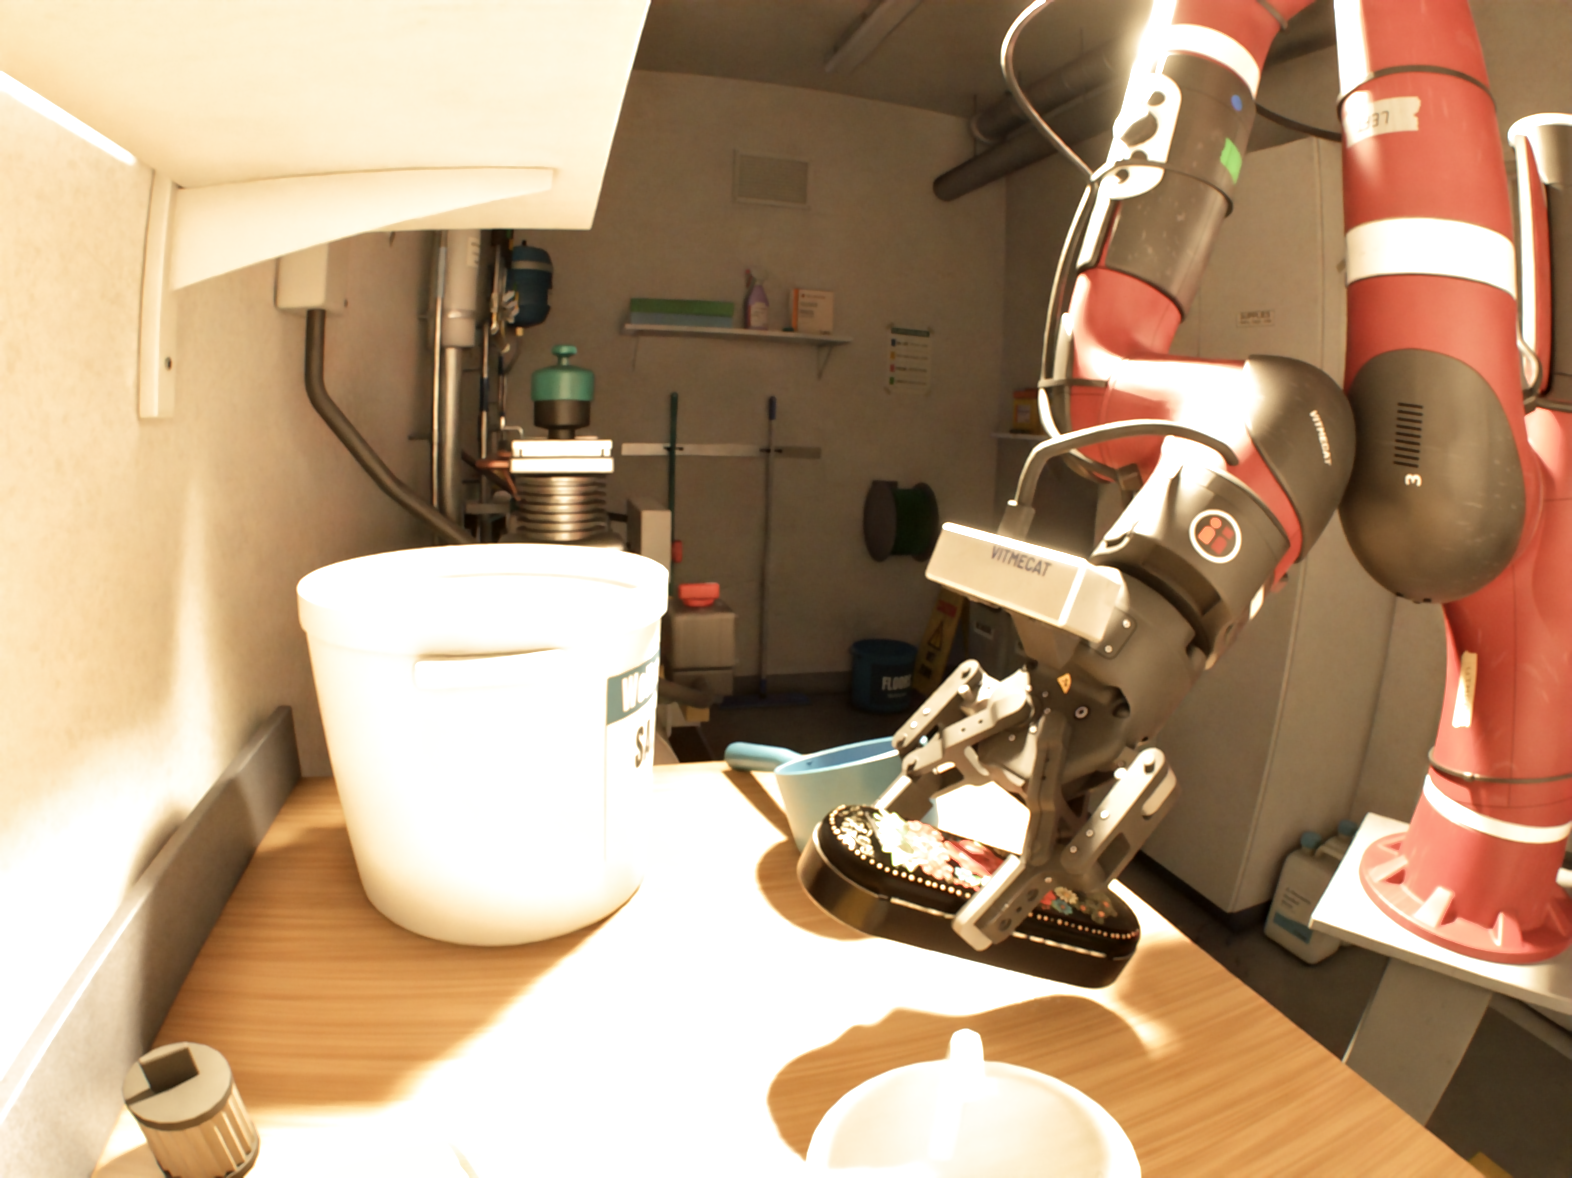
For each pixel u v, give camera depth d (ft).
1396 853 1.820
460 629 1.136
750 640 11.777
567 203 1.538
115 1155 0.663
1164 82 1.449
